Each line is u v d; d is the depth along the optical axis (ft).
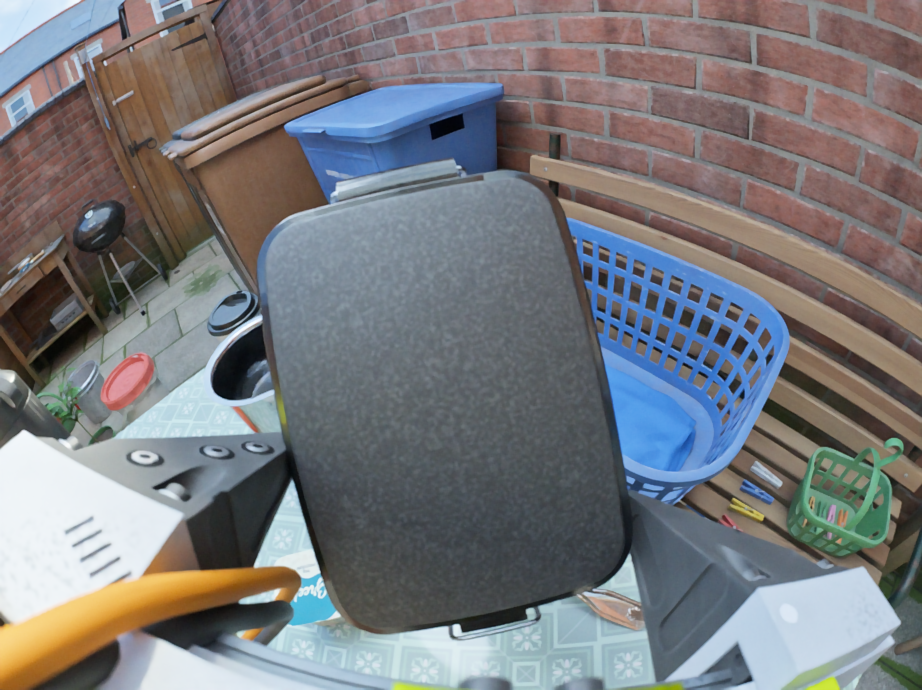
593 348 0.326
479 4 2.754
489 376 0.310
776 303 1.995
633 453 2.318
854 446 1.753
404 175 0.355
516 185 0.332
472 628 0.322
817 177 1.687
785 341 1.651
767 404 2.859
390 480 0.302
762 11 1.321
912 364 1.310
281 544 1.183
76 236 6.614
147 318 8.114
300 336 0.312
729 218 2.044
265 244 0.327
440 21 3.181
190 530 0.169
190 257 10.083
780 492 1.922
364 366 0.309
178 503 0.177
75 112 6.147
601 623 0.868
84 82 5.881
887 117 1.087
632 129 2.586
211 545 0.193
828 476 1.720
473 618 0.304
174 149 3.821
